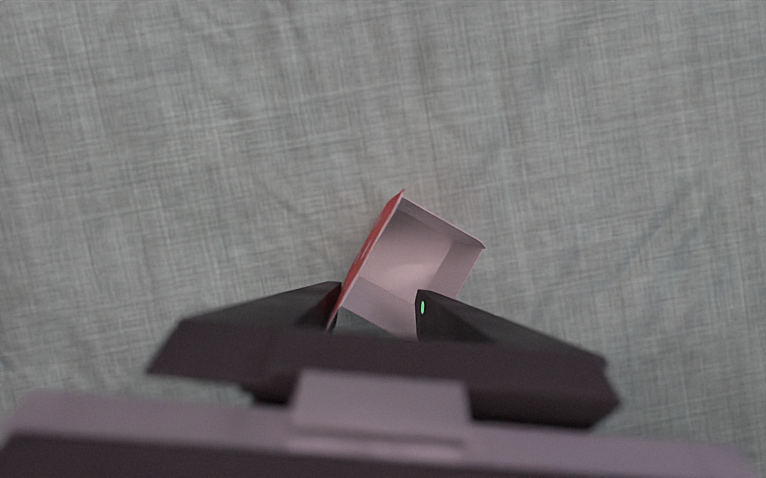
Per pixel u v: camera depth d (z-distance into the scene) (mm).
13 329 191
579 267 203
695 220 204
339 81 192
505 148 197
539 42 195
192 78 188
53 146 187
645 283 205
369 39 191
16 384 193
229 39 188
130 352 194
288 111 191
